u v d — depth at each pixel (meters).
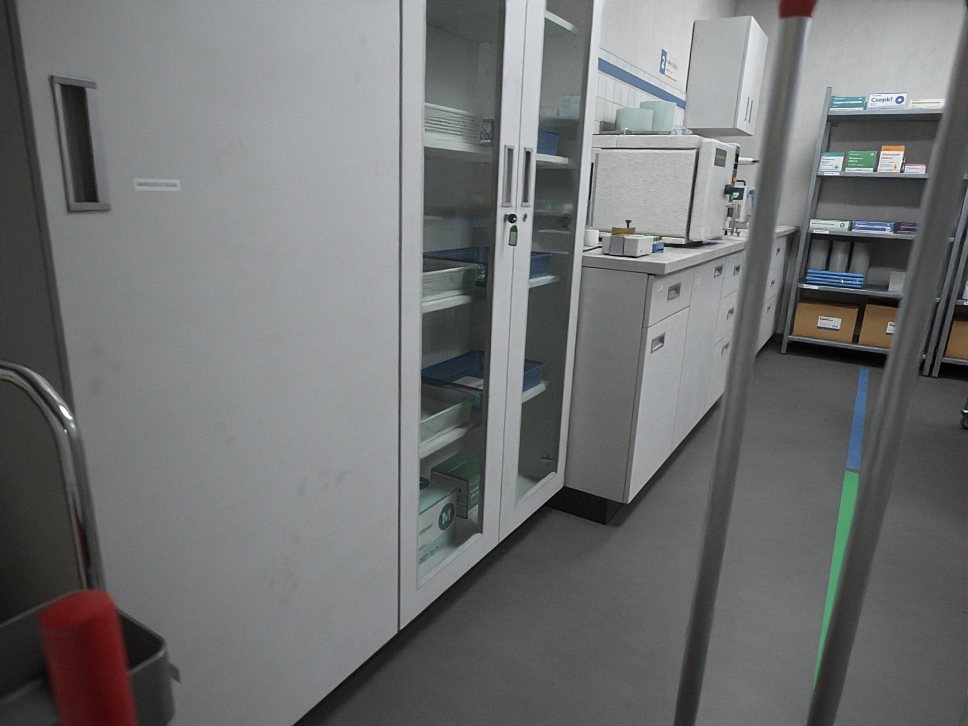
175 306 0.839
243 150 0.885
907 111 3.934
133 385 0.809
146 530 0.861
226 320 0.910
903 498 2.442
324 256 1.051
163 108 0.779
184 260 0.838
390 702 1.383
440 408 1.784
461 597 1.745
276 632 1.111
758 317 0.569
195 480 0.913
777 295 4.595
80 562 0.630
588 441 2.118
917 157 4.307
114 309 0.771
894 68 4.269
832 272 4.382
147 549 0.867
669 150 2.316
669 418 2.378
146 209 0.783
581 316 2.034
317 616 1.198
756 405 3.458
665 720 1.367
